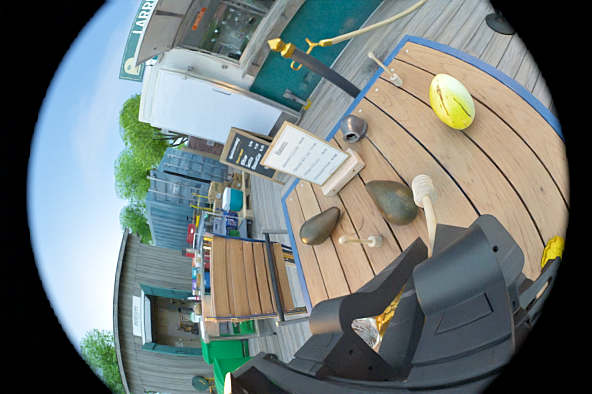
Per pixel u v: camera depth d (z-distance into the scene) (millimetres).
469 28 466
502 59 334
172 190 3963
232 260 809
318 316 57
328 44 495
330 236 437
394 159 324
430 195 121
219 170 6185
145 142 6655
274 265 908
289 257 1180
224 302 649
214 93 1753
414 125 291
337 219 406
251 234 3012
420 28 866
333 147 364
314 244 410
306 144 351
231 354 2100
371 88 399
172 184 3808
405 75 311
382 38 1256
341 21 1463
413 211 236
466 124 176
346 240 261
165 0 467
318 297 416
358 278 336
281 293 874
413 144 290
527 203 99
